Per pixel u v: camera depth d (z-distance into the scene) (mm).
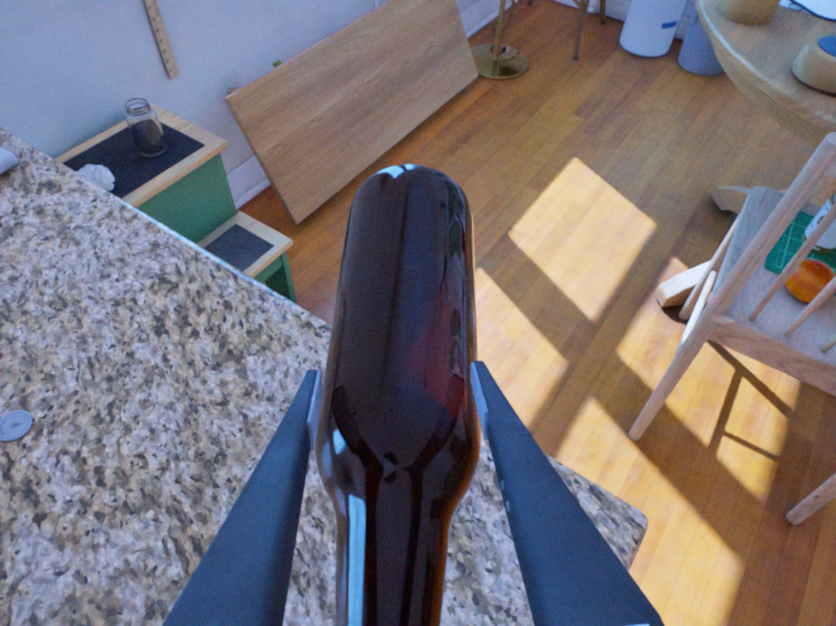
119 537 378
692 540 1290
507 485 155
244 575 127
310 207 1826
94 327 478
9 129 1233
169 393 444
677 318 1677
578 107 2323
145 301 497
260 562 130
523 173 2055
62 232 543
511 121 2246
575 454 1405
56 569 365
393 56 2008
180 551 374
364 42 1906
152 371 455
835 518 1333
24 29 1171
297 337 480
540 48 2599
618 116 2294
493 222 1894
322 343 477
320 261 1760
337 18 1906
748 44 1107
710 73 2499
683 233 1896
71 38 1252
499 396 189
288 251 1780
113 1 1289
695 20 2391
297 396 192
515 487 151
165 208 1319
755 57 1078
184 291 505
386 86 2001
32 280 506
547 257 1807
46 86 1255
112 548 374
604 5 2677
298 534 383
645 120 2284
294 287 1693
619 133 2224
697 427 1463
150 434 423
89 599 355
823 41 1002
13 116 1228
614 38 2680
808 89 1016
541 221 1906
